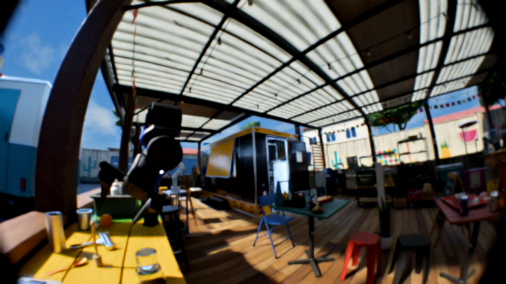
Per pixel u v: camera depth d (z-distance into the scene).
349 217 2.648
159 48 1.602
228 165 4.326
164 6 1.067
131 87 2.172
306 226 2.539
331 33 1.505
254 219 3.175
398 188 3.294
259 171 3.621
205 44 1.673
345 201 1.472
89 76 0.462
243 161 3.963
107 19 0.472
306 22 1.397
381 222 1.384
